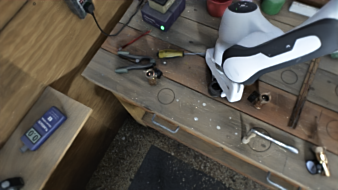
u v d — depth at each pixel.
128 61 0.901
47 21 0.714
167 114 0.812
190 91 0.836
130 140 1.694
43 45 0.740
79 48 0.907
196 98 0.825
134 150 1.666
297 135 0.752
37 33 0.699
